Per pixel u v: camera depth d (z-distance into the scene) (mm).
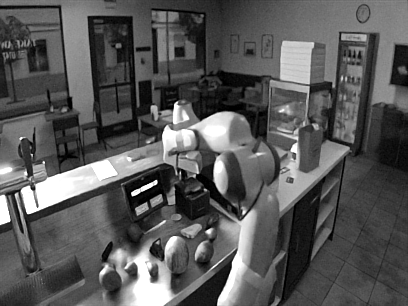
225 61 7817
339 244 2598
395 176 3977
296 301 2014
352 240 2639
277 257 1743
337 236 2717
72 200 1103
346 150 2284
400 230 2727
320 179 1855
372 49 4394
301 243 1926
